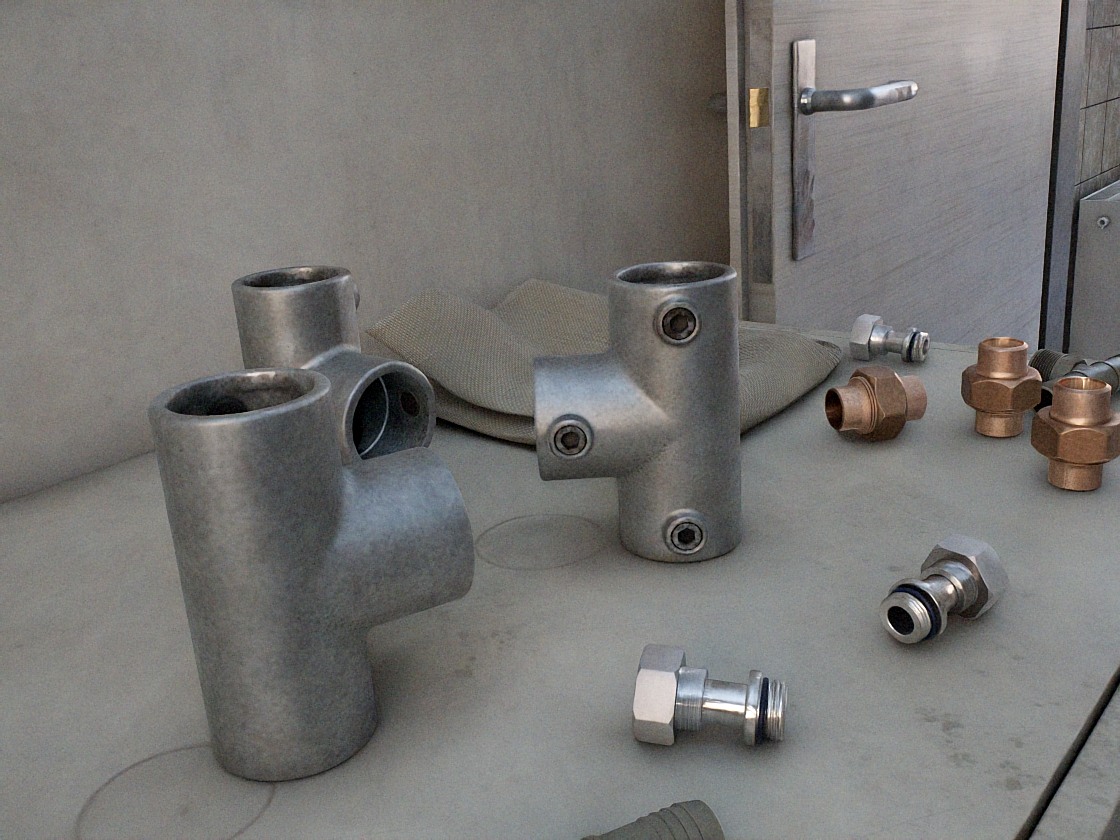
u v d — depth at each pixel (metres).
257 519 0.361
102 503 0.660
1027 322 1.782
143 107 0.707
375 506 0.391
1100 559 0.509
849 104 1.017
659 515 0.527
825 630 0.466
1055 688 0.415
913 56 1.254
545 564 0.543
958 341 1.519
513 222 0.992
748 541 0.552
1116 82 2.425
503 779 0.386
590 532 0.574
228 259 0.772
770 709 0.383
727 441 0.523
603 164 1.079
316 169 0.818
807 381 0.747
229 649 0.376
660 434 0.512
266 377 0.402
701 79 1.187
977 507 0.571
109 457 0.725
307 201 0.816
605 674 0.445
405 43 0.865
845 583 0.504
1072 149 1.870
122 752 0.417
